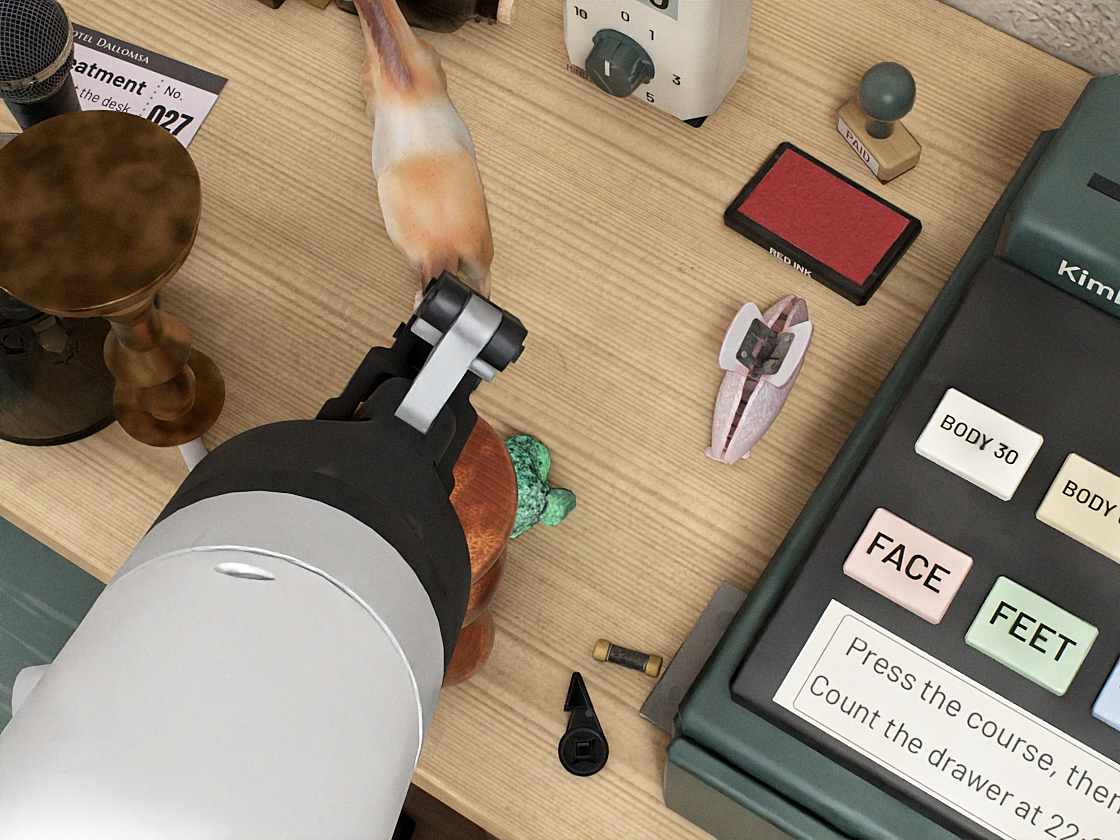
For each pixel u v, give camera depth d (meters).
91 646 0.357
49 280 0.720
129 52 1.102
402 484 0.439
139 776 0.310
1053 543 0.820
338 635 0.373
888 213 1.028
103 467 0.988
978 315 0.858
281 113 1.082
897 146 1.038
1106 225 0.845
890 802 0.801
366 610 0.390
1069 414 0.839
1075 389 0.842
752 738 0.815
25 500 0.981
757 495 0.973
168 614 0.361
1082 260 0.847
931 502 0.831
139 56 1.100
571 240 1.041
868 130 1.039
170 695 0.333
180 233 0.728
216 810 0.310
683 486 0.976
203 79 1.092
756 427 0.964
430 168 0.912
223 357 1.015
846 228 1.024
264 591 0.373
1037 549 0.820
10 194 0.737
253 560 0.383
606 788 0.909
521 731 0.922
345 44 1.102
